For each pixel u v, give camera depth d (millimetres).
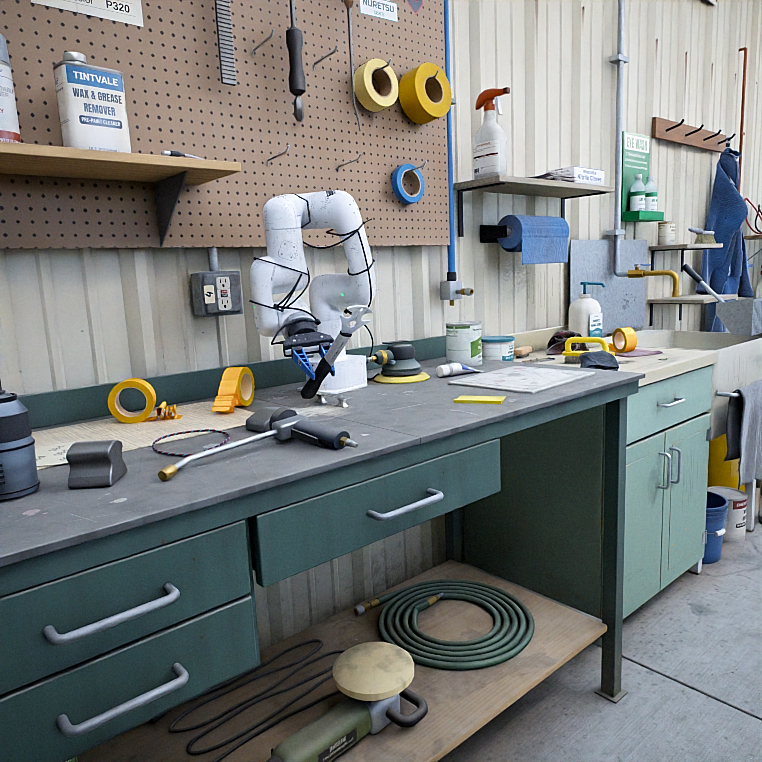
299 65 1507
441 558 2234
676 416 2021
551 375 1567
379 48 1743
